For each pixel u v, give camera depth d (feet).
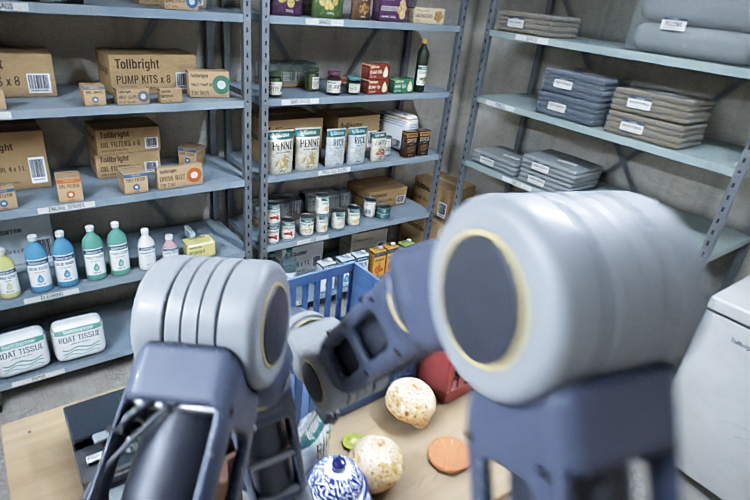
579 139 9.914
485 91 11.497
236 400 1.142
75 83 7.508
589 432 0.709
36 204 6.602
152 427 1.123
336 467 2.846
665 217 0.789
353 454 3.415
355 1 7.921
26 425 3.706
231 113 8.910
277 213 8.712
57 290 7.121
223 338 1.164
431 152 10.384
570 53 9.723
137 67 7.102
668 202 8.825
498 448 0.814
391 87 9.075
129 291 9.336
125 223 8.780
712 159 6.848
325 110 9.791
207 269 1.247
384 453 3.365
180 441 1.099
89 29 7.332
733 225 8.108
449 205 11.341
